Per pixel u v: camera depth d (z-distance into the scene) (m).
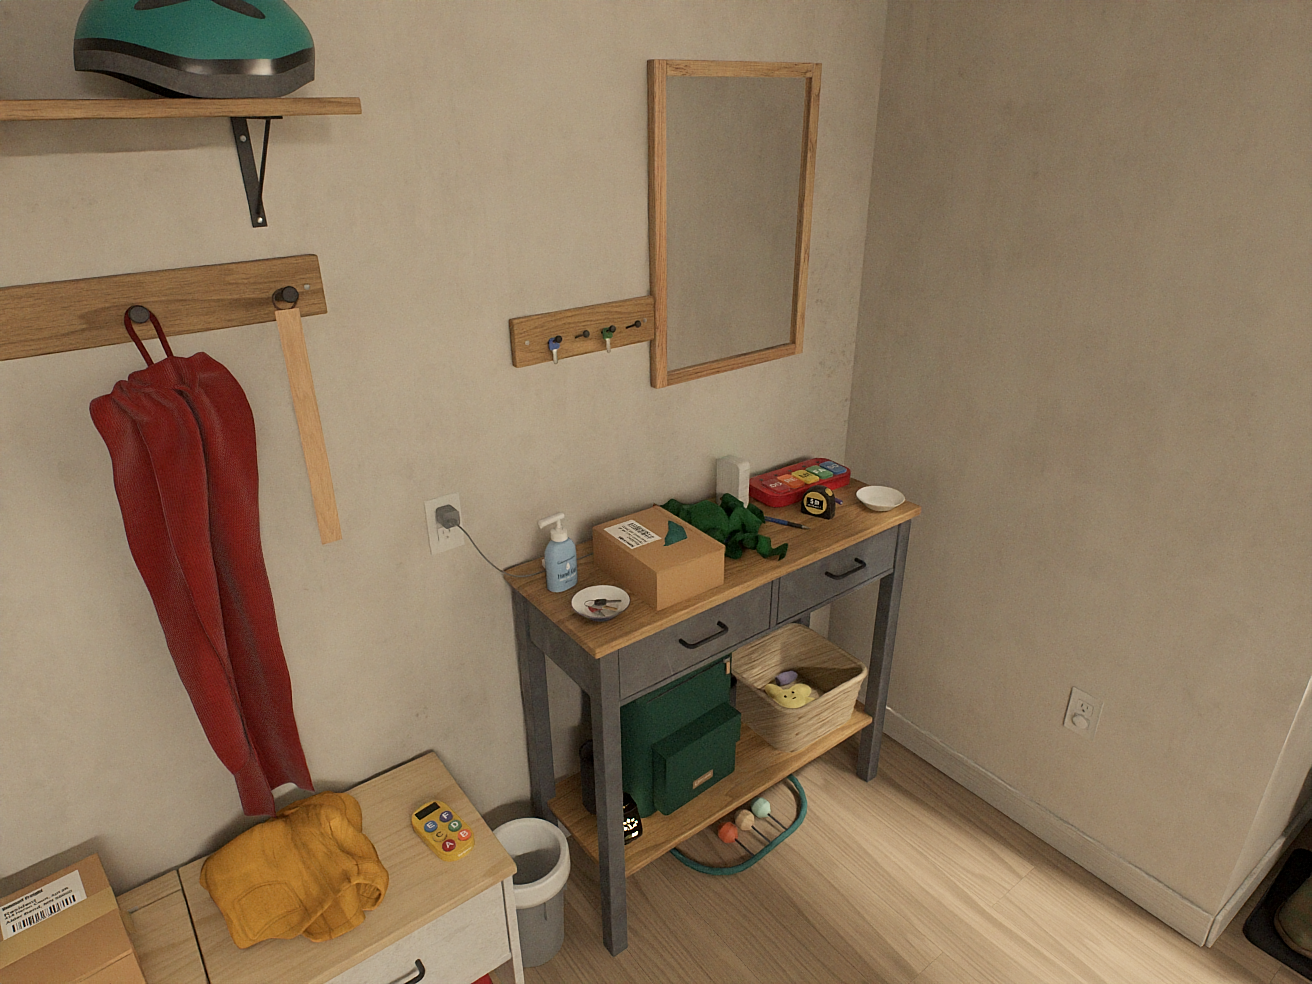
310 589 1.458
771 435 2.057
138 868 1.438
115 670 1.306
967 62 1.705
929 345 1.957
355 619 1.531
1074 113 1.566
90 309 1.113
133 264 1.142
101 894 1.225
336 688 1.555
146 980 1.248
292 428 1.346
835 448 2.231
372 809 1.574
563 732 1.963
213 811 1.487
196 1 0.928
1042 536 1.852
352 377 1.377
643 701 1.717
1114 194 1.547
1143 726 1.778
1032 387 1.778
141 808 1.405
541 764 1.854
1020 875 1.966
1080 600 1.818
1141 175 1.503
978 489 1.953
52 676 1.254
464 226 1.407
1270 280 1.389
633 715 1.730
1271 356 1.416
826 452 2.213
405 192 1.329
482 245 1.437
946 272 1.870
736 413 1.956
